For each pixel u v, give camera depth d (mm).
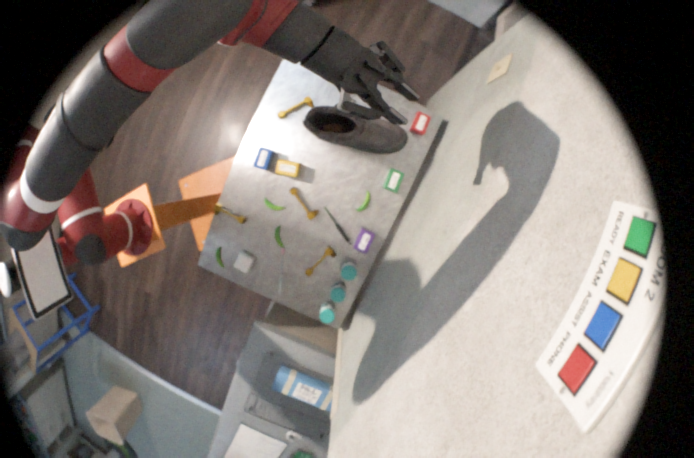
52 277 535
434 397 342
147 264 1950
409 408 388
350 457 487
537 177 288
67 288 586
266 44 277
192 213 1327
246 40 271
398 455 347
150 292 2018
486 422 231
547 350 185
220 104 1582
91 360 2332
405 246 776
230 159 1684
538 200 277
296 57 297
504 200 359
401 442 358
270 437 1174
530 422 179
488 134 479
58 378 2261
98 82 156
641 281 107
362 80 334
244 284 1012
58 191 232
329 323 1034
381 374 551
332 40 281
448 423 287
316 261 970
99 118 186
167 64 178
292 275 990
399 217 991
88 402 2578
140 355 2220
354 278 979
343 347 968
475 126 565
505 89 442
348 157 862
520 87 376
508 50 456
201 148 1678
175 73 1503
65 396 2437
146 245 954
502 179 380
